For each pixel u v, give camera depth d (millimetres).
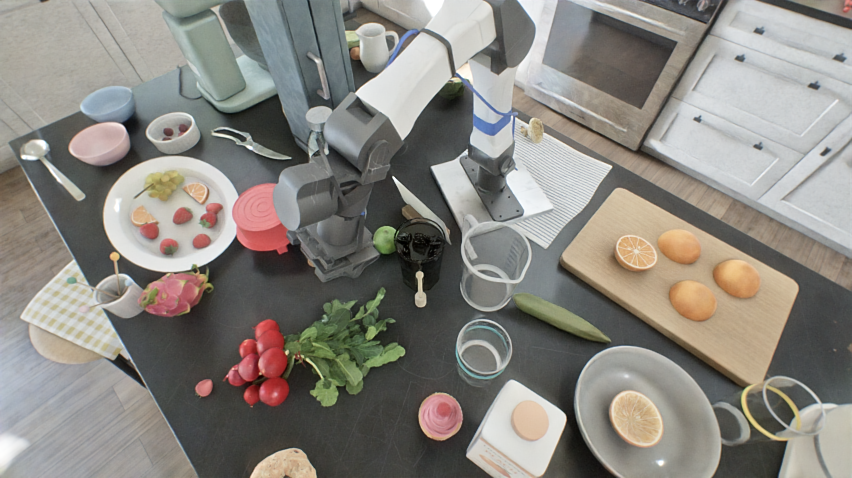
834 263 1817
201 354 677
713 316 687
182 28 875
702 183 2111
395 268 773
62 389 1518
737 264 710
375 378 651
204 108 1070
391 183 905
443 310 721
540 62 2263
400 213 853
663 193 881
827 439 529
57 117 2179
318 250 536
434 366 662
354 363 638
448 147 973
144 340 692
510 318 711
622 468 558
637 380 629
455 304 727
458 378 650
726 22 1581
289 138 997
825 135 1569
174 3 836
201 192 874
